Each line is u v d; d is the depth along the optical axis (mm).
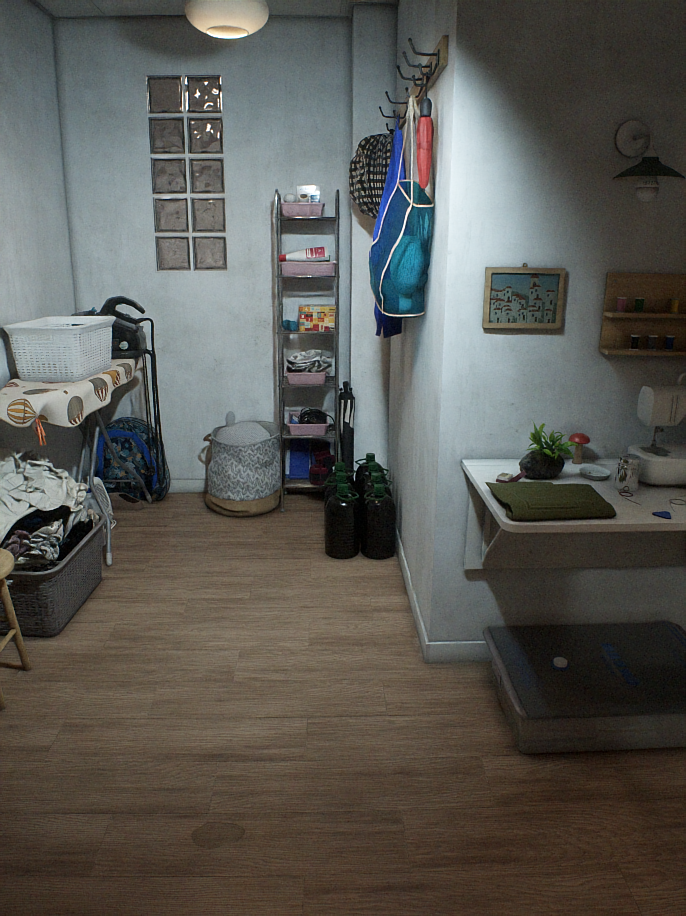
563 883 1563
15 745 1996
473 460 2216
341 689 2287
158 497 3962
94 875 1575
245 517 3741
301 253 3484
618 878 1572
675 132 1950
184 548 3351
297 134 3559
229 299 3799
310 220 3642
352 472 3800
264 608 2801
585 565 2337
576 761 1955
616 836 1692
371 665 2421
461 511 2280
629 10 1850
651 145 1826
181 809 1778
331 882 1570
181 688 2282
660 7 1849
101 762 1940
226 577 3061
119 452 3864
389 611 2784
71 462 3709
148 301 3786
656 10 1851
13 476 2657
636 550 2327
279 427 3683
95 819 1738
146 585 2980
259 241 3713
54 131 3420
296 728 2096
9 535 2634
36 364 2857
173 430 4008
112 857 1626
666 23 1862
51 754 1965
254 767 1933
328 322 3554
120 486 3917
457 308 2082
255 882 1568
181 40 3404
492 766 1939
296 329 3565
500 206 1998
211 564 3185
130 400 3947
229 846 1667
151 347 3862
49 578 2476
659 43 1877
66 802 1790
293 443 4001
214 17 2293
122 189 3607
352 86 3387
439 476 2241
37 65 3183
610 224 2023
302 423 3768
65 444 3621
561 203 2001
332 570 3136
